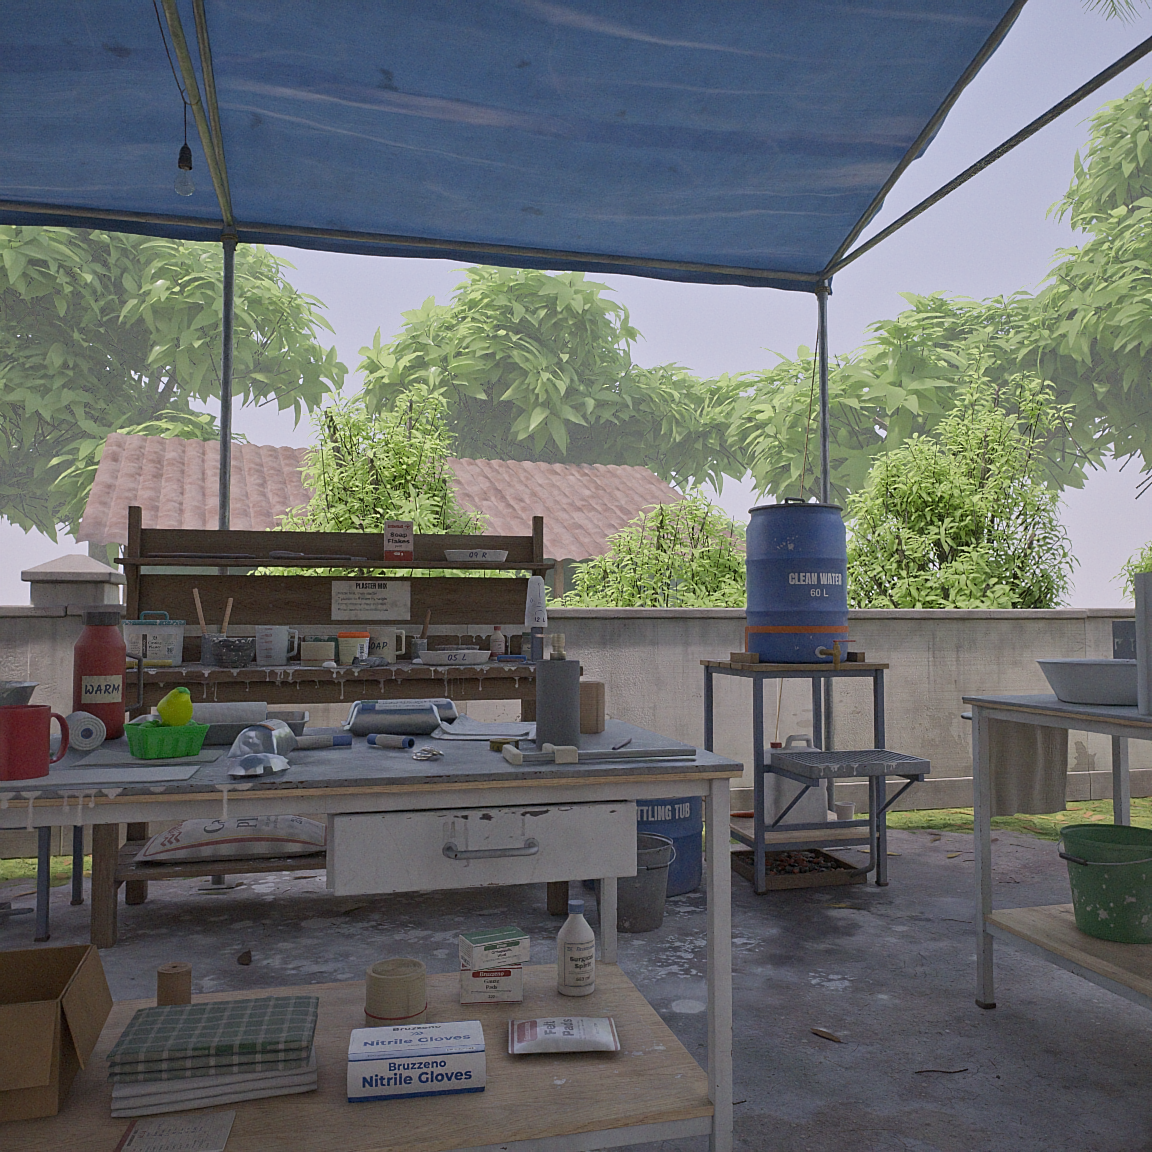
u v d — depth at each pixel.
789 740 3.845
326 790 1.347
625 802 1.473
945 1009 2.491
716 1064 1.478
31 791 1.257
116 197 3.683
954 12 3.196
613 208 3.859
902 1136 1.875
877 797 3.682
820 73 3.319
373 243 4.006
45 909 3.029
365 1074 1.488
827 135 3.622
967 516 7.287
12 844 4.087
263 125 3.426
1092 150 17.523
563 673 1.643
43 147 3.345
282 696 3.137
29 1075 1.405
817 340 4.461
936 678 5.195
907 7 3.142
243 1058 1.485
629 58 3.153
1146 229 15.573
